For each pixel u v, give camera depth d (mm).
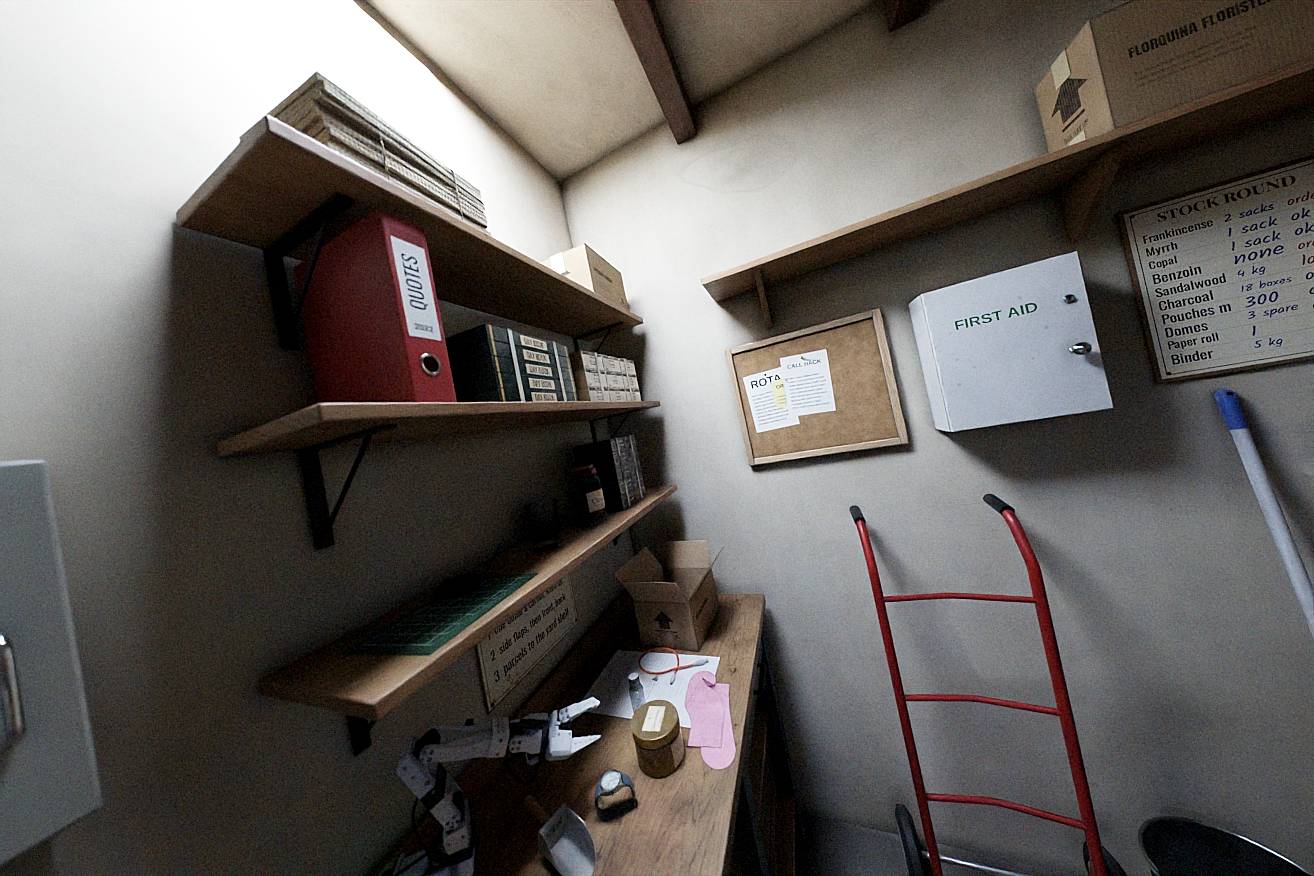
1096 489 975
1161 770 958
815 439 1222
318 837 520
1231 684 901
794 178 1216
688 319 1387
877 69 1109
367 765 587
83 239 437
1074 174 897
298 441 498
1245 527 877
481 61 1040
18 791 286
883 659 1197
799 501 1270
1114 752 991
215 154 561
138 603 423
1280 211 823
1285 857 816
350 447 652
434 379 546
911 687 1170
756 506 1329
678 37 1083
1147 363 924
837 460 1215
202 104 559
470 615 561
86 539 401
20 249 398
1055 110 910
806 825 1289
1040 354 905
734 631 1107
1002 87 1000
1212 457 891
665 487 1379
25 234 403
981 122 1022
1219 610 901
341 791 552
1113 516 965
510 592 623
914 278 1103
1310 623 792
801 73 1189
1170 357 902
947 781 1147
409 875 544
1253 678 886
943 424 1034
